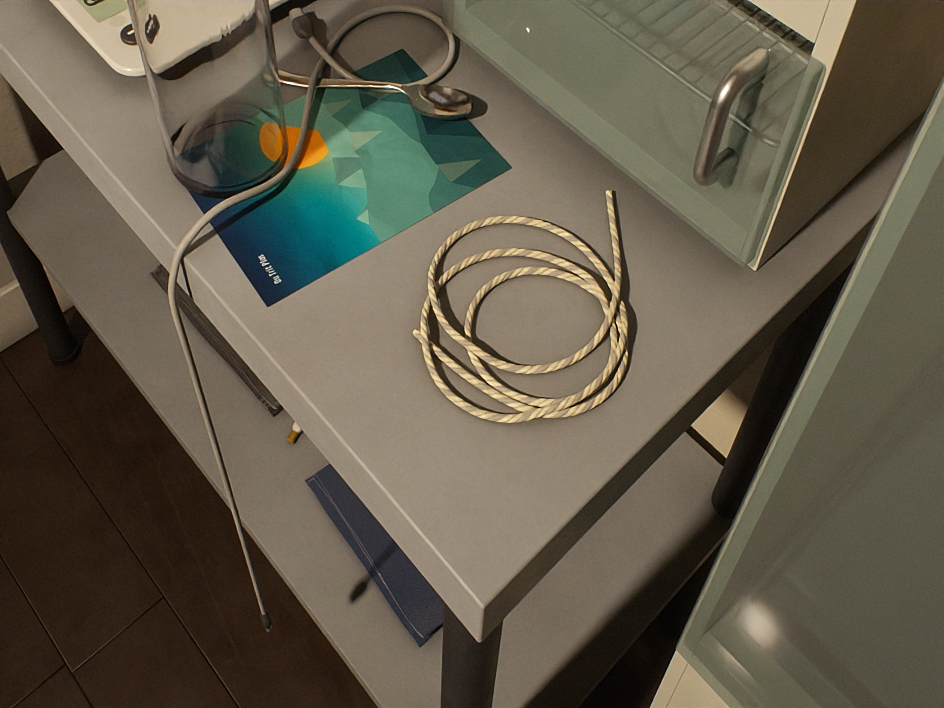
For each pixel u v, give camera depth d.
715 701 0.719
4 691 1.266
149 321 1.229
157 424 1.498
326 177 0.591
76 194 1.343
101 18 0.635
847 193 0.604
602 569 1.069
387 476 0.478
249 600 1.348
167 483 1.442
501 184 0.596
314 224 0.569
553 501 0.475
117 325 1.223
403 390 0.507
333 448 0.504
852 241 0.589
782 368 0.916
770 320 0.548
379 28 0.674
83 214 1.323
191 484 1.443
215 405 1.164
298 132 0.611
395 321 0.532
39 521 1.400
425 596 1.034
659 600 1.053
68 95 0.620
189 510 1.419
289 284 0.542
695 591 1.249
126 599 1.341
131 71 0.611
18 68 0.634
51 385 1.528
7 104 1.346
